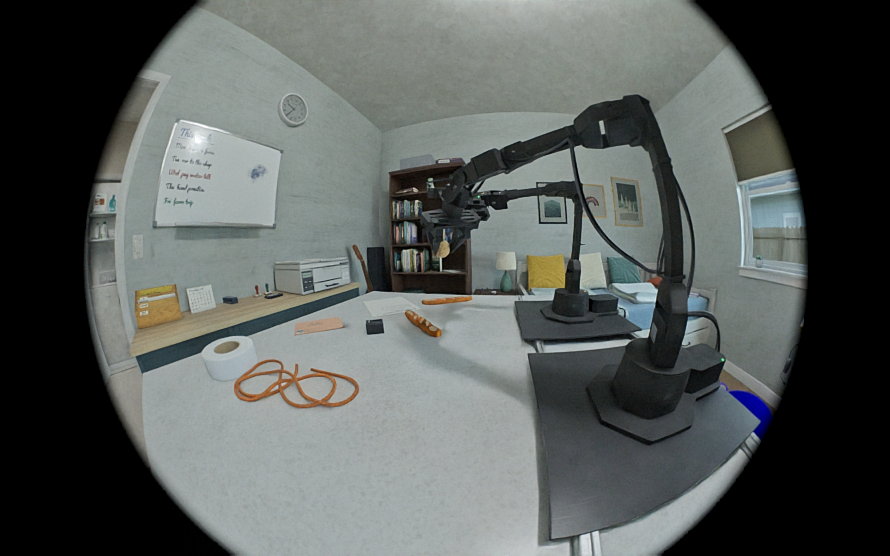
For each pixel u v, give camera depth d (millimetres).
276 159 1005
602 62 828
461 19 734
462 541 62
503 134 2048
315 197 1463
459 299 954
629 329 407
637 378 160
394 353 478
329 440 186
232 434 113
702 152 645
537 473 138
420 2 561
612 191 1784
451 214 450
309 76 1032
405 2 547
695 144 701
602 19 385
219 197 637
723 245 613
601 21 408
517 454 175
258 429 152
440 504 111
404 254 2150
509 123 2012
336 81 1252
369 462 164
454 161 1925
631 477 65
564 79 1234
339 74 1169
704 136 536
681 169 1034
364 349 490
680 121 778
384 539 59
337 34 705
